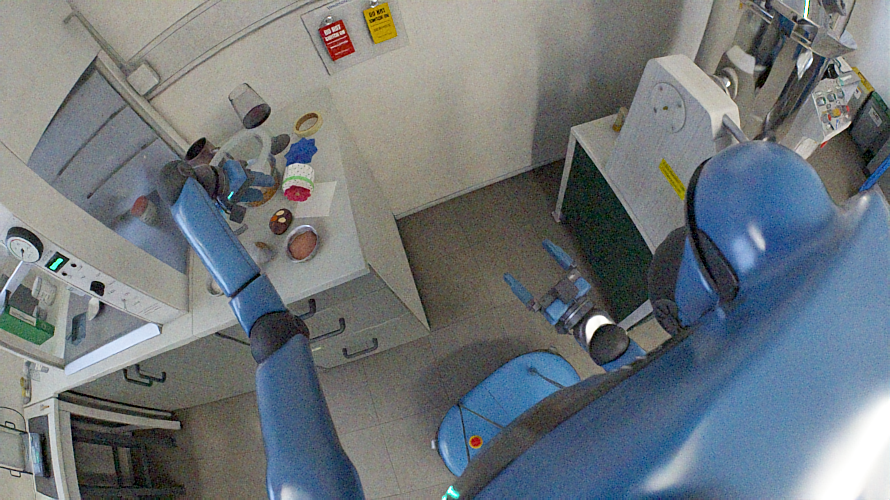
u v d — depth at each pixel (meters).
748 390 0.081
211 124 0.985
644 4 1.012
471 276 1.621
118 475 1.165
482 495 0.129
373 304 0.974
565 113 1.511
